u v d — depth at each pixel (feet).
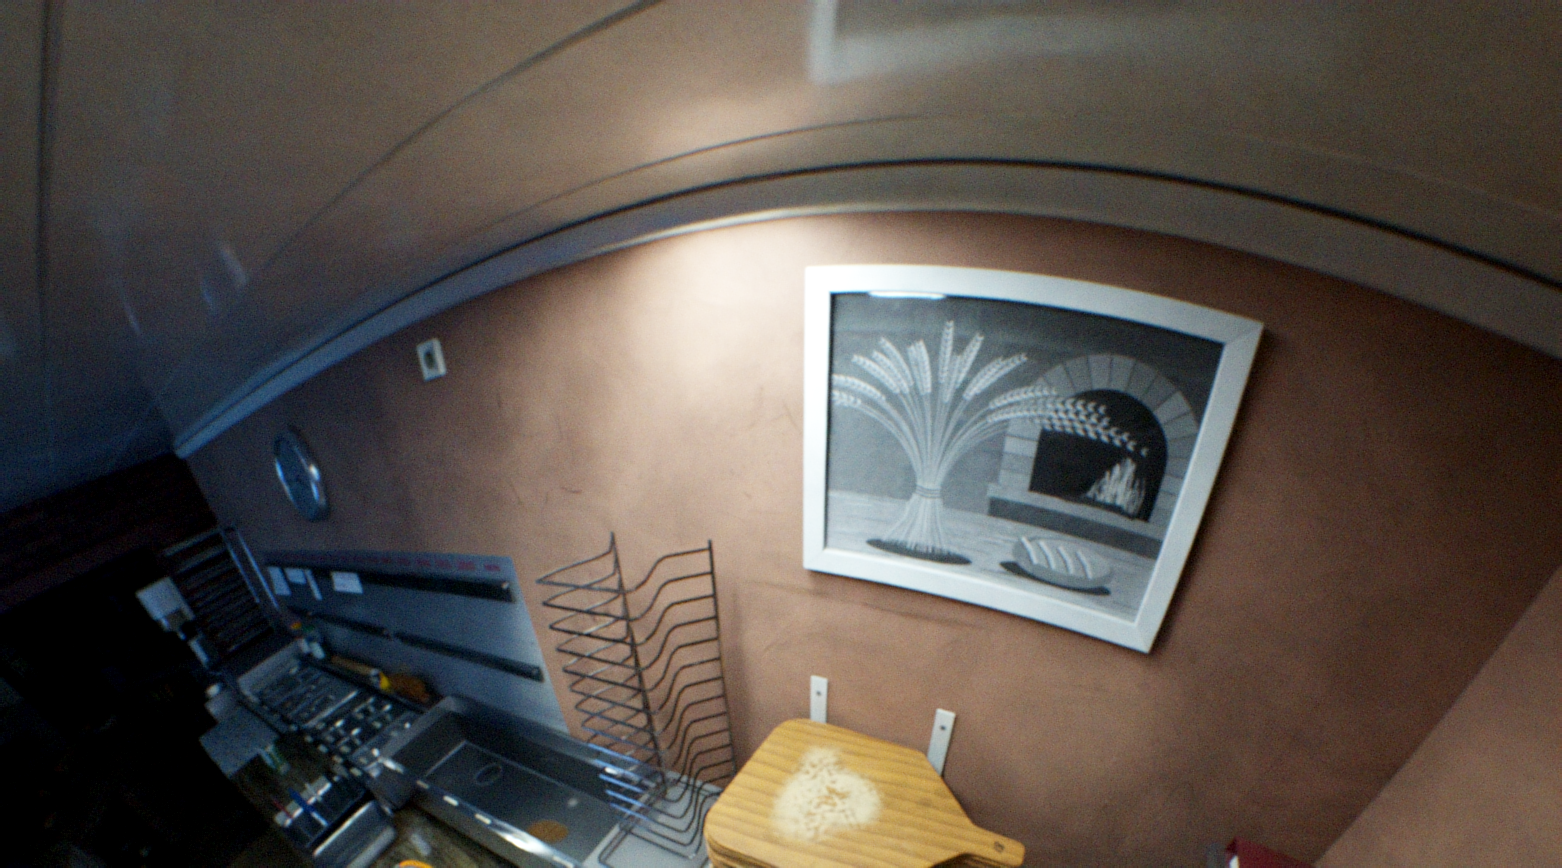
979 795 3.398
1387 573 1.466
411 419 2.937
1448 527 1.217
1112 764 2.800
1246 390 1.347
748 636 3.282
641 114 0.823
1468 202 0.496
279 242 0.930
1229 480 1.605
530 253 1.791
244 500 4.876
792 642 3.180
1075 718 2.720
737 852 2.688
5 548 3.062
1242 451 1.504
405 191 0.929
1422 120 0.375
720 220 1.542
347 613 5.568
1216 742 2.401
